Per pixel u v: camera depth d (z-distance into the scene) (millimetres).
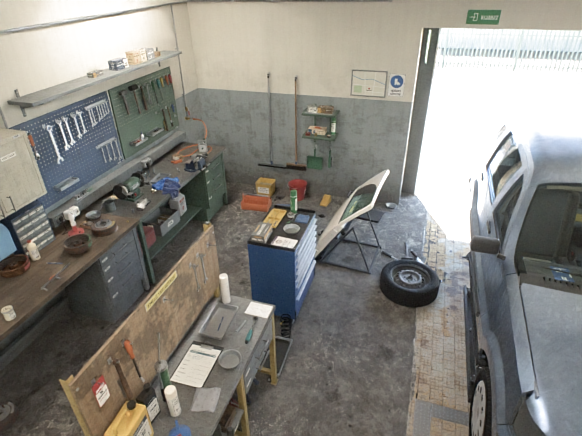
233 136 6432
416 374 3611
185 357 2745
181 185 4849
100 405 1998
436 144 8051
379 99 5451
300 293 3948
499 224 3361
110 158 4603
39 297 3226
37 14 3573
